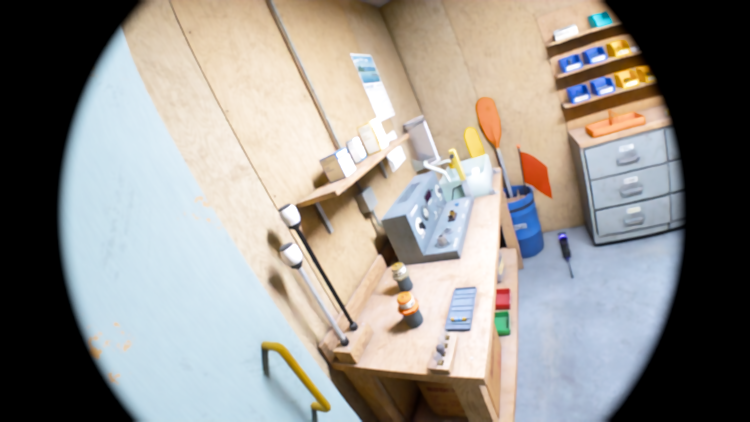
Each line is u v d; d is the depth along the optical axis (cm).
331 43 144.6
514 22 187.8
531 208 218.1
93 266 29.3
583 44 173.6
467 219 143.3
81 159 29.9
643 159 158.7
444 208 163.9
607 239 193.9
